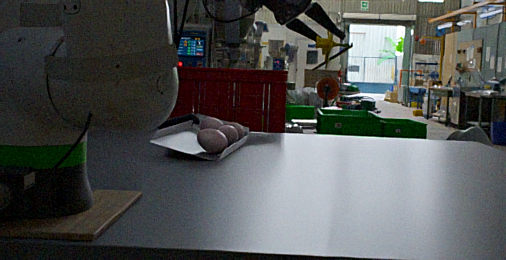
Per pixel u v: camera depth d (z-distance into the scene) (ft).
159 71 2.165
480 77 40.730
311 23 60.423
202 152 4.516
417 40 78.364
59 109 2.296
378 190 3.514
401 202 3.209
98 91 2.117
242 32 14.417
